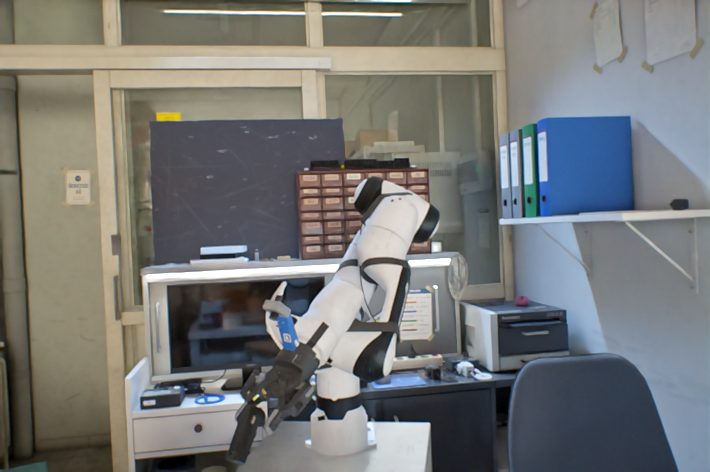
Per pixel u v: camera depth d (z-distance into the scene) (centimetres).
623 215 153.9
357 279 149.5
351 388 151.2
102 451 363.9
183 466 211.5
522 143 212.1
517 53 275.7
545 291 259.4
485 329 230.6
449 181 356.0
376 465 141.7
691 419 174.7
